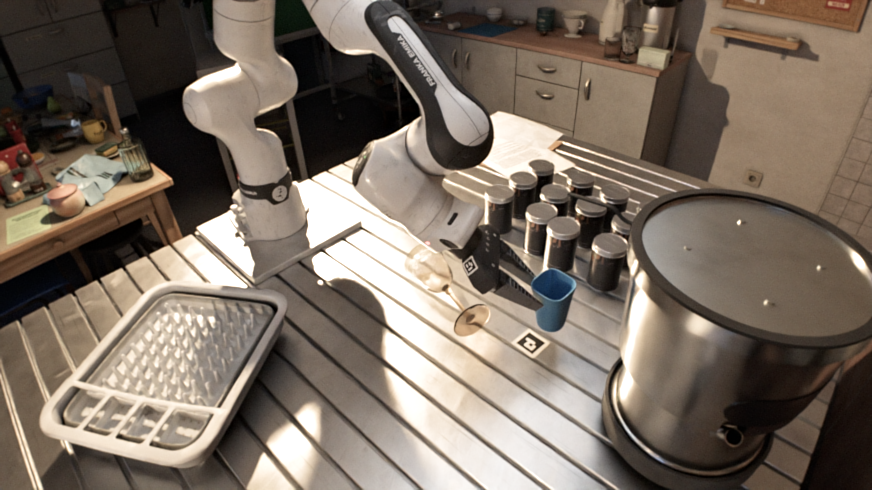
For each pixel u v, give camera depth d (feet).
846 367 5.563
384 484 2.252
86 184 5.726
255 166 3.438
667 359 1.716
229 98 3.049
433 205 2.321
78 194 5.305
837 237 1.777
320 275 3.504
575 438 2.400
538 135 5.206
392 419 2.536
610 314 3.077
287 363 2.912
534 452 2.352
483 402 2.599
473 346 2.917
